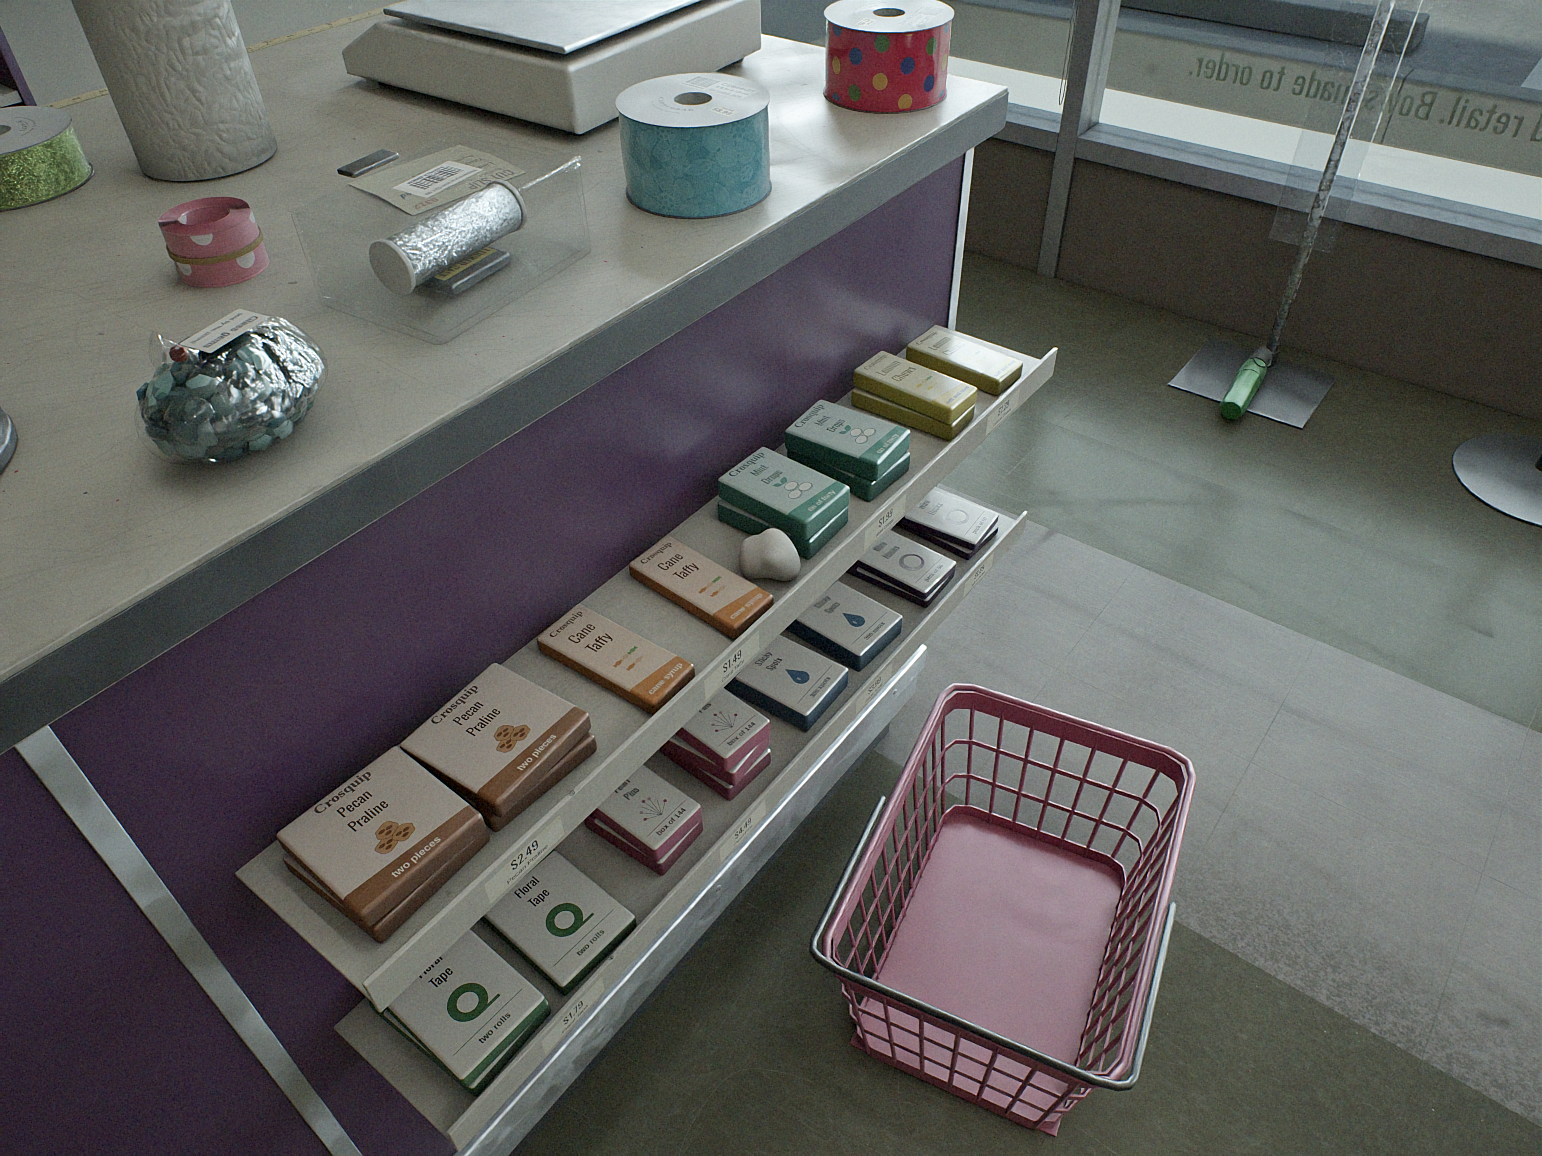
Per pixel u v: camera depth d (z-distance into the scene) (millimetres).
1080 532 1938
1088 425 2184
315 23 2556
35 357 656
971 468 2084
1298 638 1735
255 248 726
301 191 835
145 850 584
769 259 790
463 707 691
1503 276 2064
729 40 1004
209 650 565
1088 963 1328
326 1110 807
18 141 812
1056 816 1492
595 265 734
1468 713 1614
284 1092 759
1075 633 1751
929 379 961
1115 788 1356
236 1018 689
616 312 685
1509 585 1817
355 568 622
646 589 817
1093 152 2409
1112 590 1825
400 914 607
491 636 743
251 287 719
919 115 932
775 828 1281
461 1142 719
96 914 575
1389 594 1806
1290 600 1799
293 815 661
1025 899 1394
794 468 860
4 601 495
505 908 826
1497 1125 1185
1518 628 1742
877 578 1101
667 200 781
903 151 881
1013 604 1804
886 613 1044
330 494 561
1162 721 1613
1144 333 2448
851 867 1170
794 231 801
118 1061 629
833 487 841
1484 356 2161
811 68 1028
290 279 726
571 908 825
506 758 660
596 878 862
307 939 608
